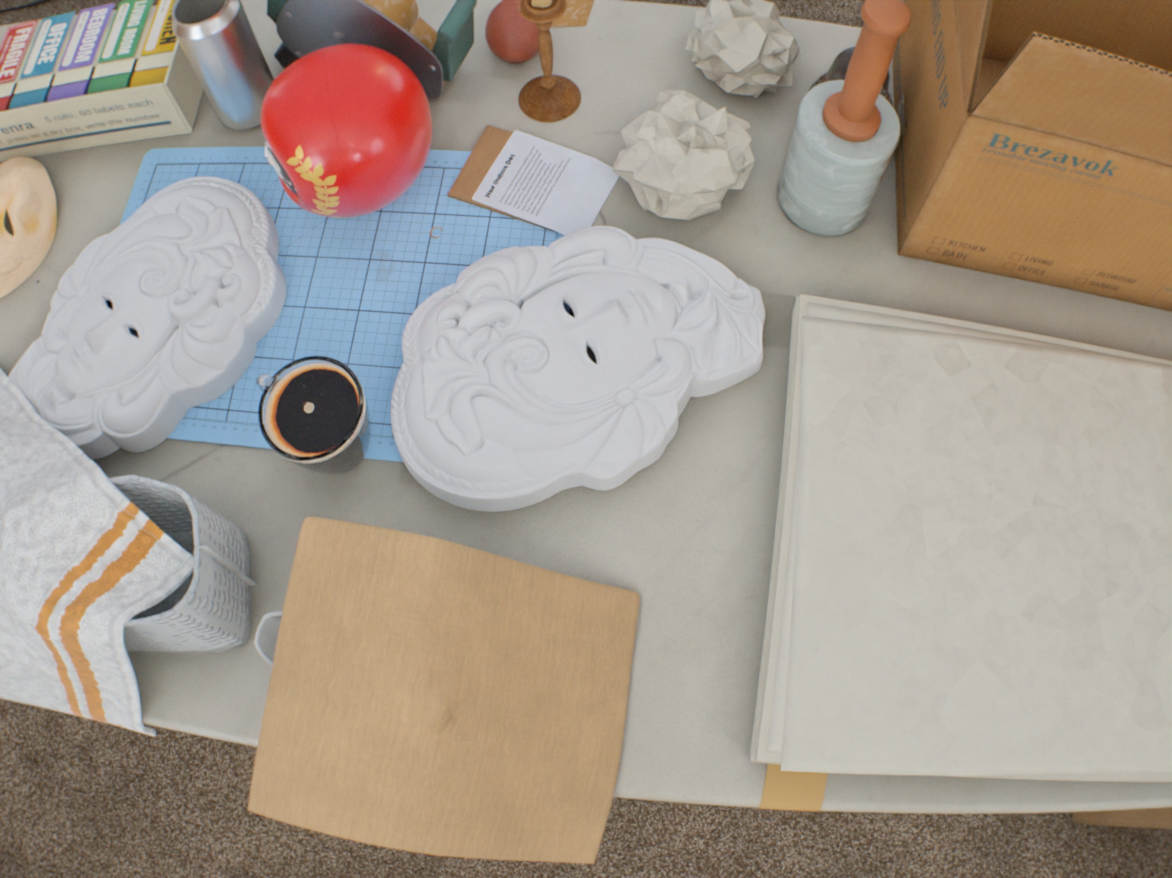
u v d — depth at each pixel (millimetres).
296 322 839
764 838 1407
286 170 767
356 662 629
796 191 825
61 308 803
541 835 692
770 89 899
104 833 1400
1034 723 704
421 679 627
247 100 858
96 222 879
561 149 883
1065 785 721
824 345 795
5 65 873
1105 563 740
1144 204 695
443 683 633
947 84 707
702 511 791
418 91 787
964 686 714
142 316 786
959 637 725
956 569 741
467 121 902
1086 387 785
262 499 796
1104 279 818
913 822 1409
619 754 732
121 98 836
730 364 795
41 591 617
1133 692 708
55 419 775
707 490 796
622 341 778
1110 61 515
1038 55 534
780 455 805
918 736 704
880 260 857
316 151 749
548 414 766
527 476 765
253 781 624
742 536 785
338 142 747
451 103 909
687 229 866
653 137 810
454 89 914
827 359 792
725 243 861
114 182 892
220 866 1394
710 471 801
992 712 708
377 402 817
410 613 643
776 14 870
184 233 816
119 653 631
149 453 808
